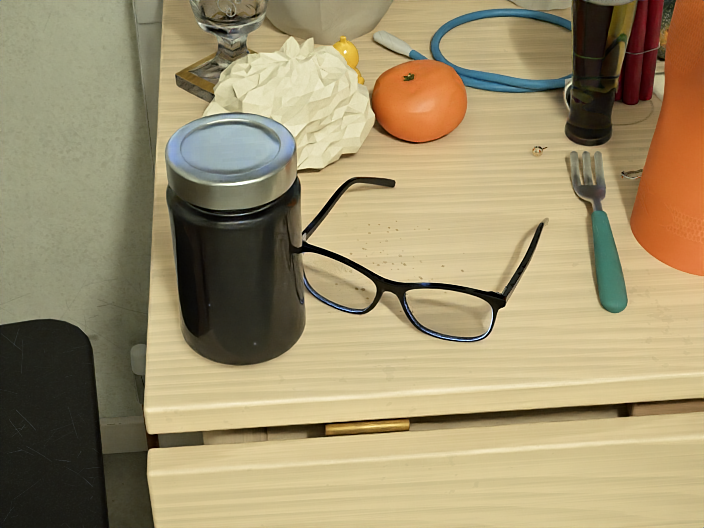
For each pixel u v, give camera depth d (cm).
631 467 80.3
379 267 87.6
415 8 115.6
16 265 156.3
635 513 83.0
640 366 80.1
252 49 110.1
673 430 79.6
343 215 92.1
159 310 84.3
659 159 85.7
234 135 74.8
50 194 150.6
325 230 90.8
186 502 78.7
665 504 82.7
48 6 136.3
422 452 78.3
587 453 79.2
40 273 157.3
